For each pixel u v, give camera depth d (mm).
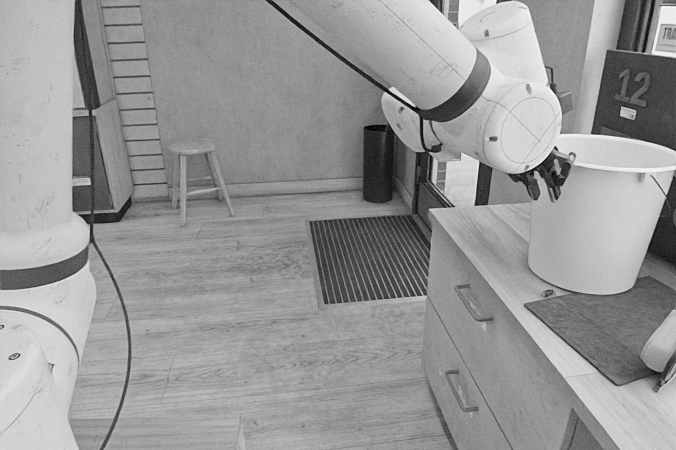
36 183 493
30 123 468
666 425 604
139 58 2775
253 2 2740
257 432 1385
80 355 557
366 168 3011
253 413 1453
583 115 1258
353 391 1537
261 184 3186
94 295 669
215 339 1791
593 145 1004
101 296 2068
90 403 1486
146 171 3052
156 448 650
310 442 1351
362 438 1363
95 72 2553
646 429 600
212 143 2772
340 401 1498
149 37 2737
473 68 465
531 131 484
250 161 3122
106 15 2657
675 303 858
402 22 421
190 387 1556
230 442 660
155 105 2896
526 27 601
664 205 1006
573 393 670
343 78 2988
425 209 2699
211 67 2853
